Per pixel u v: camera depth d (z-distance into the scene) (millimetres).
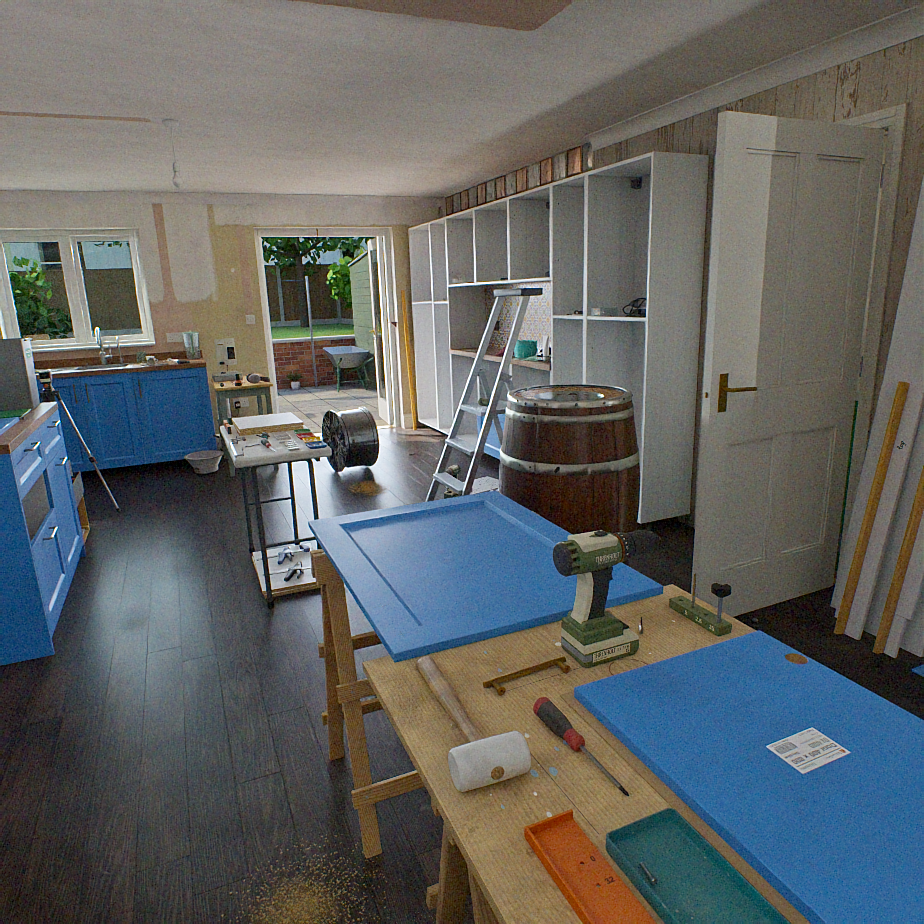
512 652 1185
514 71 2971
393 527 1818
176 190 5711
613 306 4093
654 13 2380
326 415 5524
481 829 793
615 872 721
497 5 2273
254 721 2269
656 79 3149
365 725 2229
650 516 3830
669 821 788
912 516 2418
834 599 2899
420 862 1676
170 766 2058
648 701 992
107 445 5551
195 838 1774
